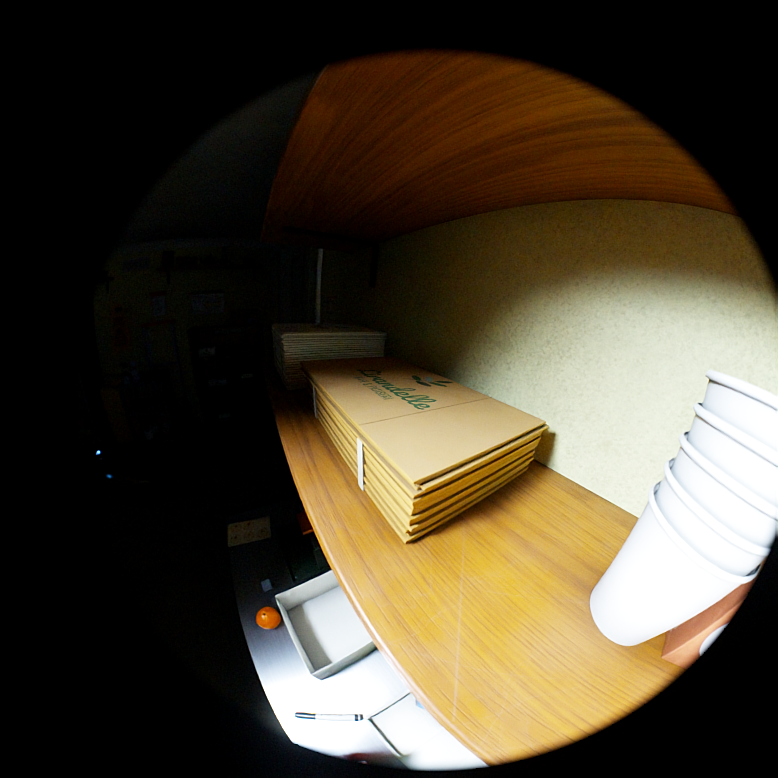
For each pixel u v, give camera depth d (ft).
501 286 0.932
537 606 0.390
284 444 0.809
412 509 0.457
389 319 1.642
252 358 8.648
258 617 1.203
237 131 1.454
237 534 1.933
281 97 1.118
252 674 1.993
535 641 0.320
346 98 0.268
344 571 0.426
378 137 0.433
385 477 0.532
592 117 0.233
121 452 5.145
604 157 0.346
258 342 8.914
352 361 1.215
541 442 0.921
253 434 8.555
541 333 0.844
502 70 0.177
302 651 1.086
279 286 6.221
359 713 0.838
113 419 4.436
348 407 0.671
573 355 0.767
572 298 0.726
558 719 0.174
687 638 0.196
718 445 0.193
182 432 6.740
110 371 4.743
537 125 0.317
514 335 0.934
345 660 1.070
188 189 2.412
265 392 9.911
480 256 0.976
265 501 5.698
